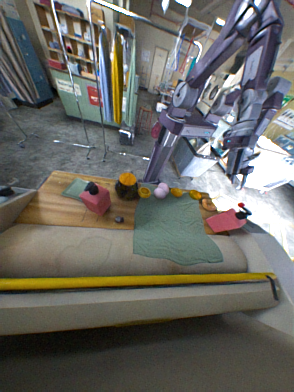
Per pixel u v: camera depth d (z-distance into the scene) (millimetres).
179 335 400
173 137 955
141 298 246
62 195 444
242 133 357
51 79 3082
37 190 454
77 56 2678
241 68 4714
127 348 341
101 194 348
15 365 273
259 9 259
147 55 6197
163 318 259
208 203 596
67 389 228
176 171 2278
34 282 210
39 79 2447
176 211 527
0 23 899
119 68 1045
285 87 404
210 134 749
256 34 283
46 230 339
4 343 341
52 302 214
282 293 328
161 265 345
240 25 297
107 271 312
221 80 5398
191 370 276
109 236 364
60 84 2047
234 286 312
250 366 283
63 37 2628
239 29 302
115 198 493
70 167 1679
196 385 241
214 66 403
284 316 317
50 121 2358
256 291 309
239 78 4988
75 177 515
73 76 1956
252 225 498
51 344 348
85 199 329
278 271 357
